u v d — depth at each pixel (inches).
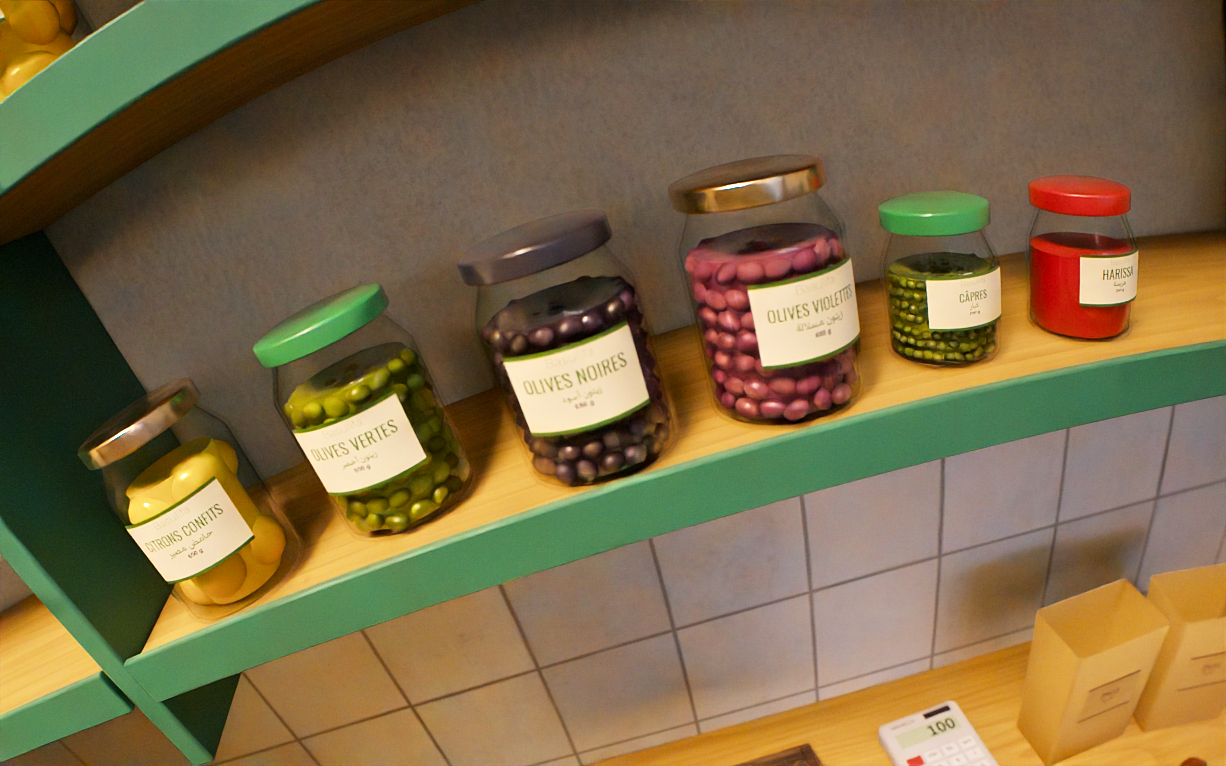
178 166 16.09
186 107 11.90
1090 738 24.08
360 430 14.31
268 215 17.45
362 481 15.20
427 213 17.73
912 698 30.12
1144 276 13.98
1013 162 15.25
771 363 12.79
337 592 15.92
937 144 15.32
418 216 17.78
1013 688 28.20
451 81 15.01
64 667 19.64
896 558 26.41
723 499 14.38
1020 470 23.19
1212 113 11.99
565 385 12.96
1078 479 23.24
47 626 22.79
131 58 7.87
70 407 17.10
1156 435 21.36
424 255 18.64
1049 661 22.70
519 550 15.27
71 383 17.27
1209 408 20.07
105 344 19.07
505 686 31.14
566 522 14.78
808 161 10.45
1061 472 23.09
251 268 18.56
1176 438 21.31
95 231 17.11
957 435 13.04
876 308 16.96
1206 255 13.83
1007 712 27.59
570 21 13.80
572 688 31.32
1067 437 21.97
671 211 17.67
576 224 11.36
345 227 17.90
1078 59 12.26
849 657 30.28
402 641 29.18
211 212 17.20
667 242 18.36
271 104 15.13
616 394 13.14
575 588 27.49
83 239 17.22
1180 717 22.90
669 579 27.23
